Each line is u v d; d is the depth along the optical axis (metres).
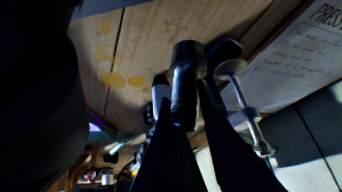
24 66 0.052
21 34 0.053
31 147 0.053
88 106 0.307
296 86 0.325
